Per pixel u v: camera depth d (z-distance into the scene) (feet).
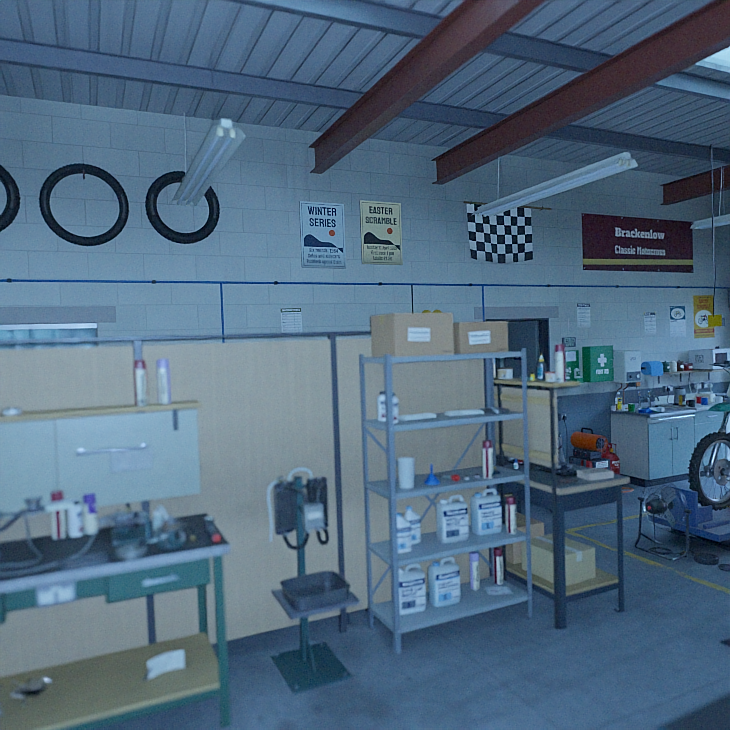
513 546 14.180
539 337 24.137
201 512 11.382
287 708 10.025
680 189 25.456
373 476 12.860
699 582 14.477
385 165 20.652
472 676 10.790
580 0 12.430
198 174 14.244
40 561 8.959
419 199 21.222
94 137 16.889
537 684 10.463
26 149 16.203
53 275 16.524
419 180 21.210
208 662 10.201
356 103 16.069
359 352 12.678
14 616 10.125
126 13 12.320
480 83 16.321
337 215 19.909
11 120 16.045
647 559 16.091
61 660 10.431
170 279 17.800
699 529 16.414
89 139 16.837
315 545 12.341
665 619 12.669
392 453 11.530
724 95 16.764
